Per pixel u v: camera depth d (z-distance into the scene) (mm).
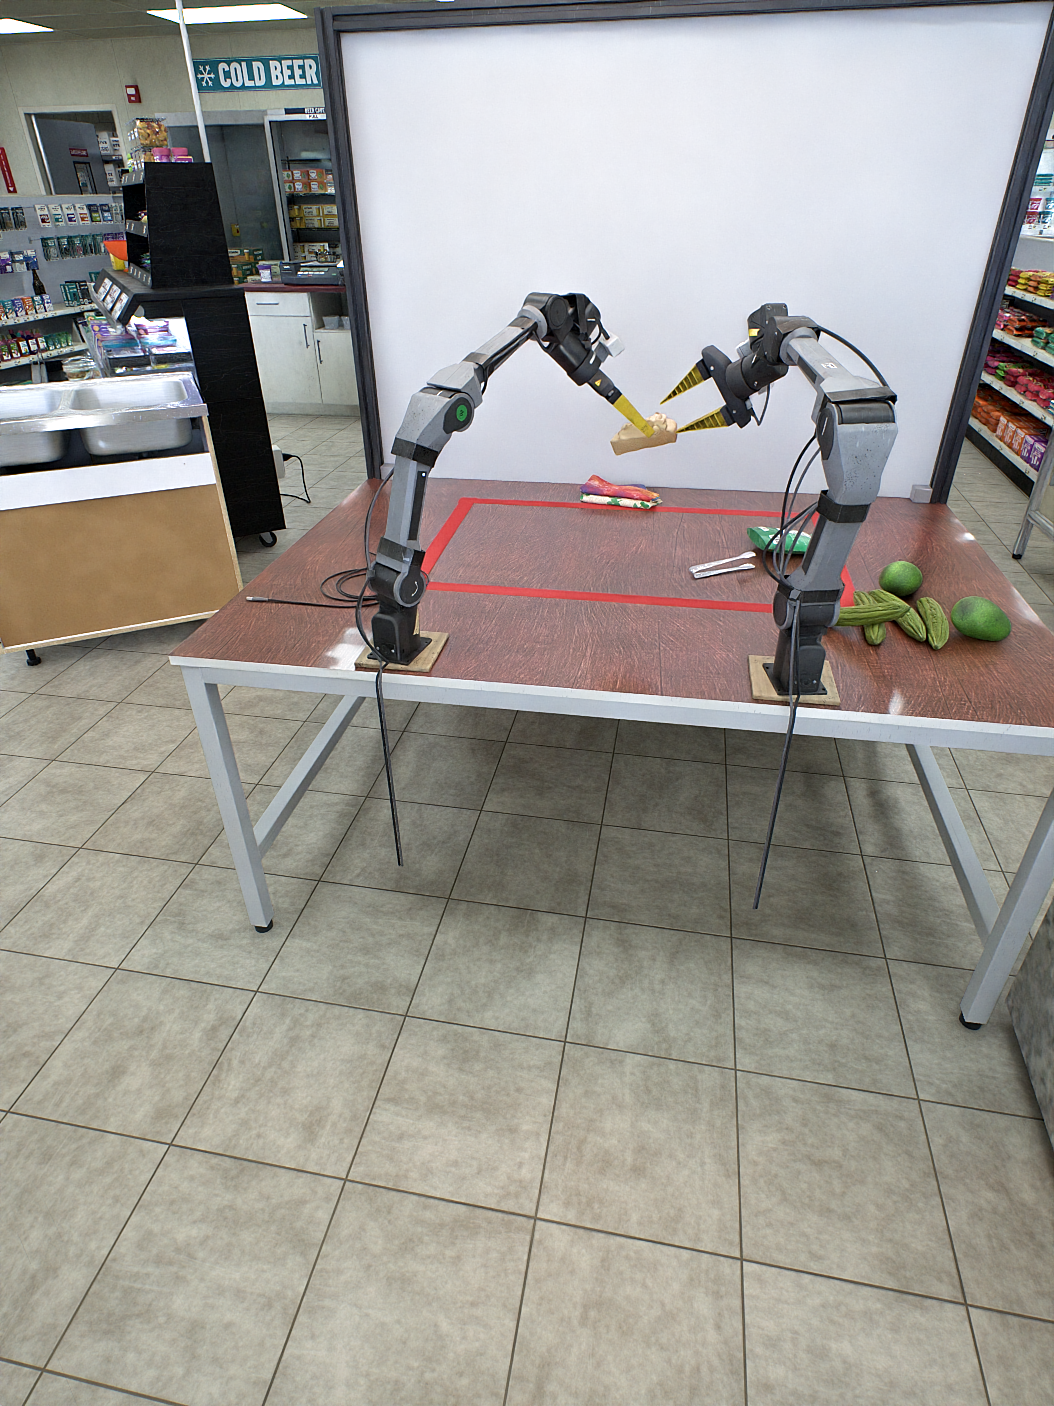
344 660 1379
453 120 1820
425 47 1759
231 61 7600
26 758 2342
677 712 1294
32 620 2677
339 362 5680
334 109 1822
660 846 1998
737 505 2040
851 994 1624
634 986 1646
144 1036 1560
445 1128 1400
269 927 1779
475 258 1960
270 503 3570
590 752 2337
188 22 7010
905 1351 1124
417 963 1701
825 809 2111
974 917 1542
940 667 1338
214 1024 1581
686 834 2034
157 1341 1143
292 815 2113
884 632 1397
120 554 2687
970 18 1585
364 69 1799
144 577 2753
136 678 2726
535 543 1833
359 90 1821
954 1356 1119
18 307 5511
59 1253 1240
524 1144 1375
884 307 1865
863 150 1721
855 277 1844
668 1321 1157
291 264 5535
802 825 2058
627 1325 1153
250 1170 1343
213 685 1465
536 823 2076
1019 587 3272
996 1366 1109
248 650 1414
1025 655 1369
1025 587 3271
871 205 1769
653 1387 1093
